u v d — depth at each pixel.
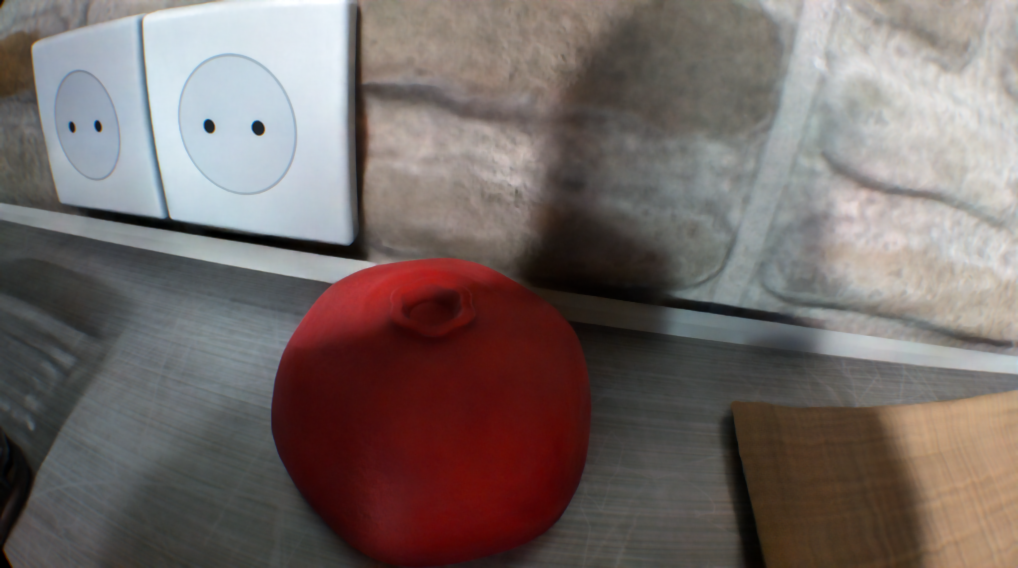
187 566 0.092
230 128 0.148
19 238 0.178
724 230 0.172
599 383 0.163
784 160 0.157
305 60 0.135
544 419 0.106
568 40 0.141
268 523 0.109
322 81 0.139
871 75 0.130
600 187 0.170
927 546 0.106
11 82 0.149
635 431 0.148
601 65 0.144
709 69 0.141
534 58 0.144
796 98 0.144
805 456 0.137
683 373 0.170
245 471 0.119
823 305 0.186
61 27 0.137
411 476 0.094
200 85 0.140
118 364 0.136
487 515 0.101
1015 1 0.099
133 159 0.157
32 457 0.097
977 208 0.149
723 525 0.123
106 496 0.099
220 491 0.112
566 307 0.186
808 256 0.171
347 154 0.154
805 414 0.150
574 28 0.138
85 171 0.162
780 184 0.163
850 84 0.134
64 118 0.147
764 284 0.183
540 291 0.188
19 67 0.144
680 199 0.169
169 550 0.094
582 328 0.183
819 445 0.141
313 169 0.156
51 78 0.136
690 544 0.118
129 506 0.099
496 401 0.103
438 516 0.097
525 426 0.103
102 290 0.162
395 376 0.102
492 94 0.152
